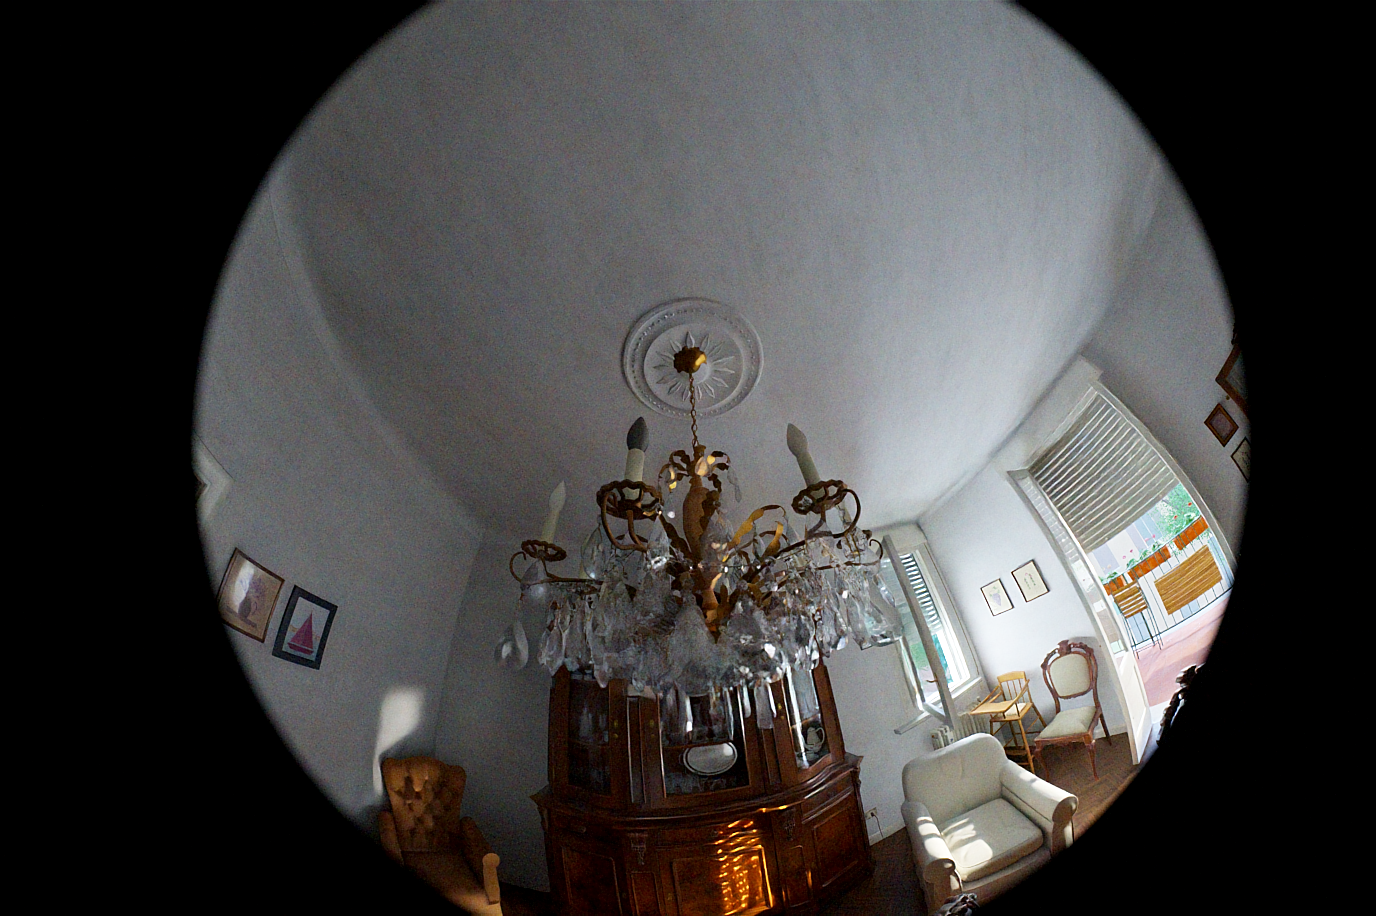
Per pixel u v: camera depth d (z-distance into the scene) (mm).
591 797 782
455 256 663
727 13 258
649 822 694
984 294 997
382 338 756
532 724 1211
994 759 645
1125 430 876
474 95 288
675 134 559
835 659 1928
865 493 2349
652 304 987
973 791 557
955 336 1193
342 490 736
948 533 2628
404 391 990
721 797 884
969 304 1046
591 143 535
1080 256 708
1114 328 828
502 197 579
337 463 712
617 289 921
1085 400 1173
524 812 694
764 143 599
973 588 2151
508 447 1421
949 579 2496
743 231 822
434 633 1261
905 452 1951
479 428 1280
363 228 406
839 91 450
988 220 717
